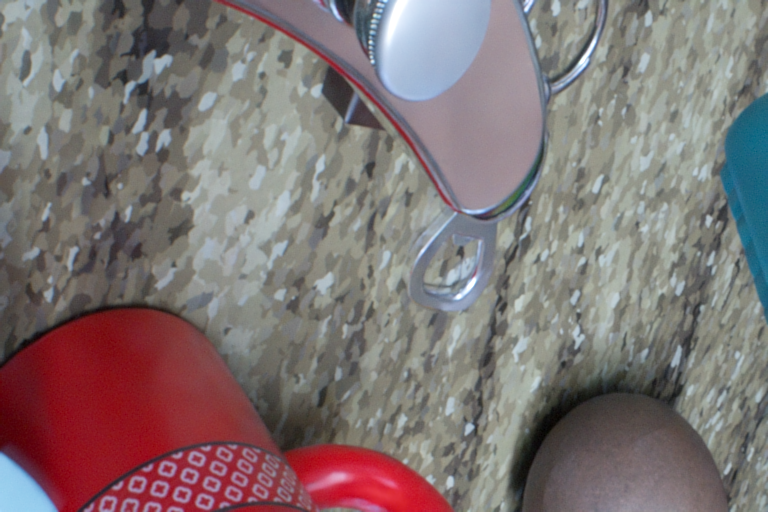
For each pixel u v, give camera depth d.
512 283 0.434
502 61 0.260
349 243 0.384
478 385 0.446
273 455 0.338
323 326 0.392
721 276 0.503
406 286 0.402
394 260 0.398
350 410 0.414
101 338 0.332
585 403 0.467
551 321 0.455
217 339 0.369
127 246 0.337
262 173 0.354
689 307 0.500
